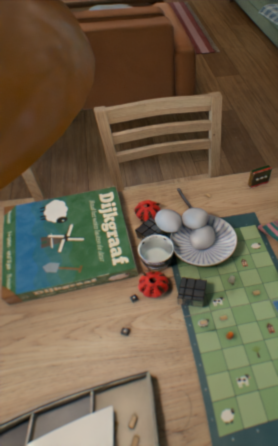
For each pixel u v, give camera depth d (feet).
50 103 0.722
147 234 3.353
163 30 6.878
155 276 3.018
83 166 7.285
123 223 3.420
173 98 4.266
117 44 6.906
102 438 2.300
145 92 7.896
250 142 7.862
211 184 4.037
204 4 13.667
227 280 3.198
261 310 3.002
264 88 9.448
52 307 3.008
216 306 3.025
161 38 6.986
